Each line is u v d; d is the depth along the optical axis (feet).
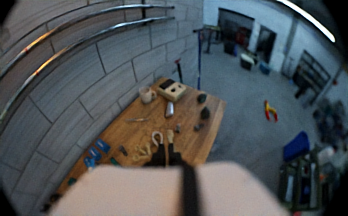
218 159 4.260
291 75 10.494
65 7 0.394
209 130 2.043
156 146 1.844
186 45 3.850
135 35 1.762
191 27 3.502
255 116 5.788
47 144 0.818
